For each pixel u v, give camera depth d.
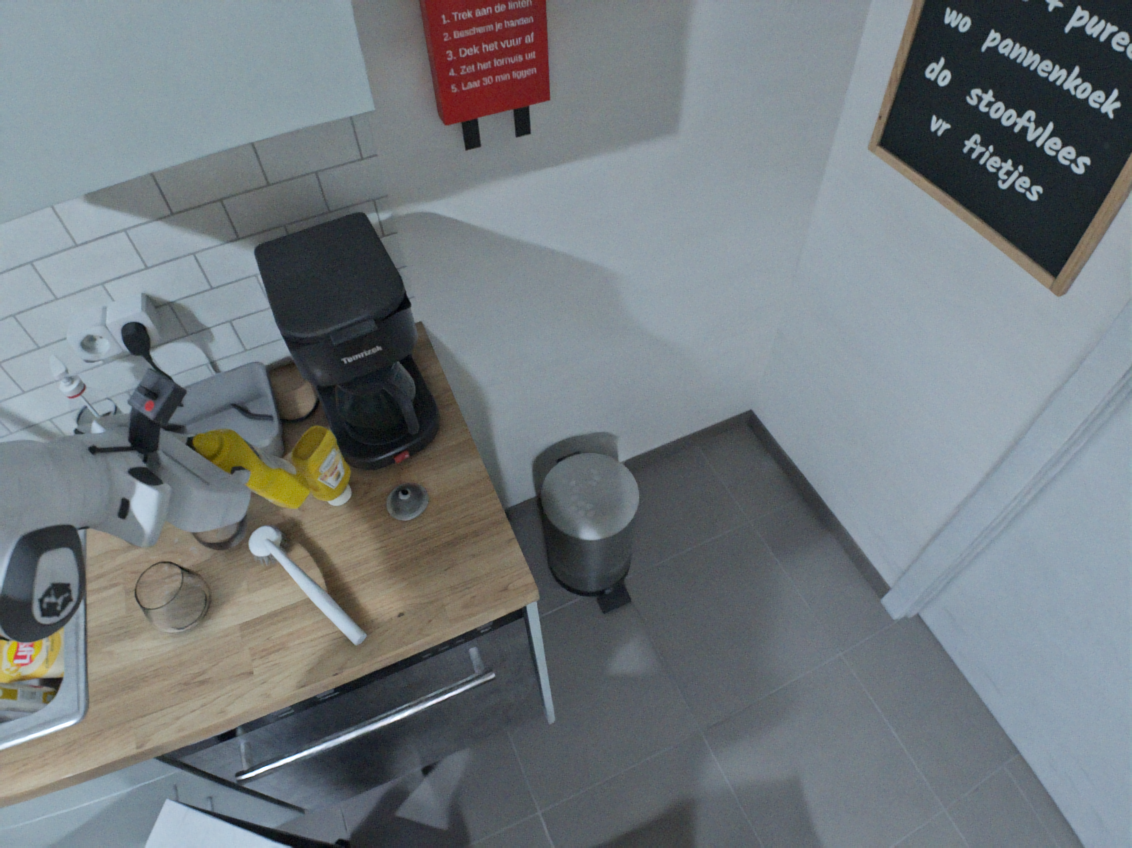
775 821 1.489
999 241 1.101
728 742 1.611
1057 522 1.258
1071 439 1.112
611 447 1.986
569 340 1.545
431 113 1.013
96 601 0.933
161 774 0.930
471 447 1.101
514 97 1.010
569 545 1.645
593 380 1.700
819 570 1.898
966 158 1.114
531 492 1.976
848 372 1.665
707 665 1.737
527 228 1.256
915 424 1.496
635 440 2.018
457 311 1.332
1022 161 1.013
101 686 0.851
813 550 1.939
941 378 1.375
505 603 0.928
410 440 1.064
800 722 1.633
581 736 1.632
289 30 0.558
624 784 1.557
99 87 0.518
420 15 0.899
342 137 0.971
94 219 0.887
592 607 1.848
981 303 1.213
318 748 0.971
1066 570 1.266
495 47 0.939
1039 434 1.164
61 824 0.929
